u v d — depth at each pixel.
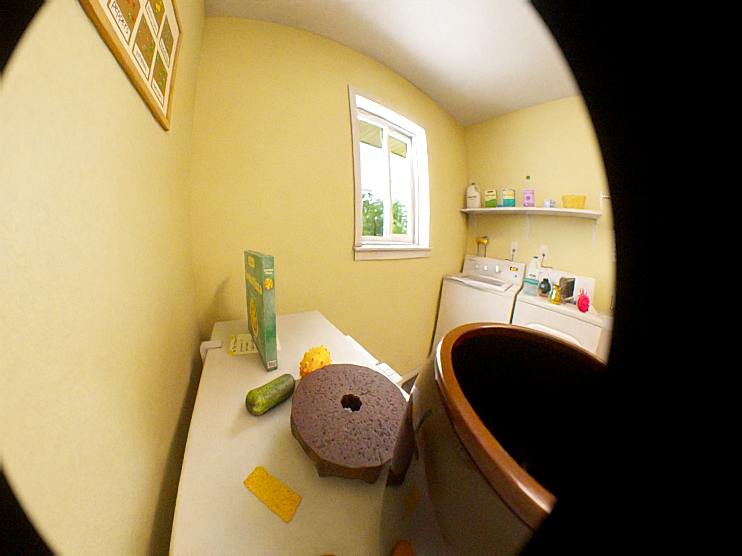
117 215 0.265
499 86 0.637
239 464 0.259
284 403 0.408
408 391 1.362
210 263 0.881
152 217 0.423
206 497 0.195
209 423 0.337
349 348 0.623
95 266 0.206
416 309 1.376
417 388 0.130
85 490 0.088
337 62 0.895
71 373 0.132
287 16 0.706
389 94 1.031
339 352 0.606
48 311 0.109
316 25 0.761
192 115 0.732
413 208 1.386
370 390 0.326
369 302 1.194
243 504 0.194
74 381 0.134
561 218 0.508
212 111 0.767
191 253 0.838
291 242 0.983
